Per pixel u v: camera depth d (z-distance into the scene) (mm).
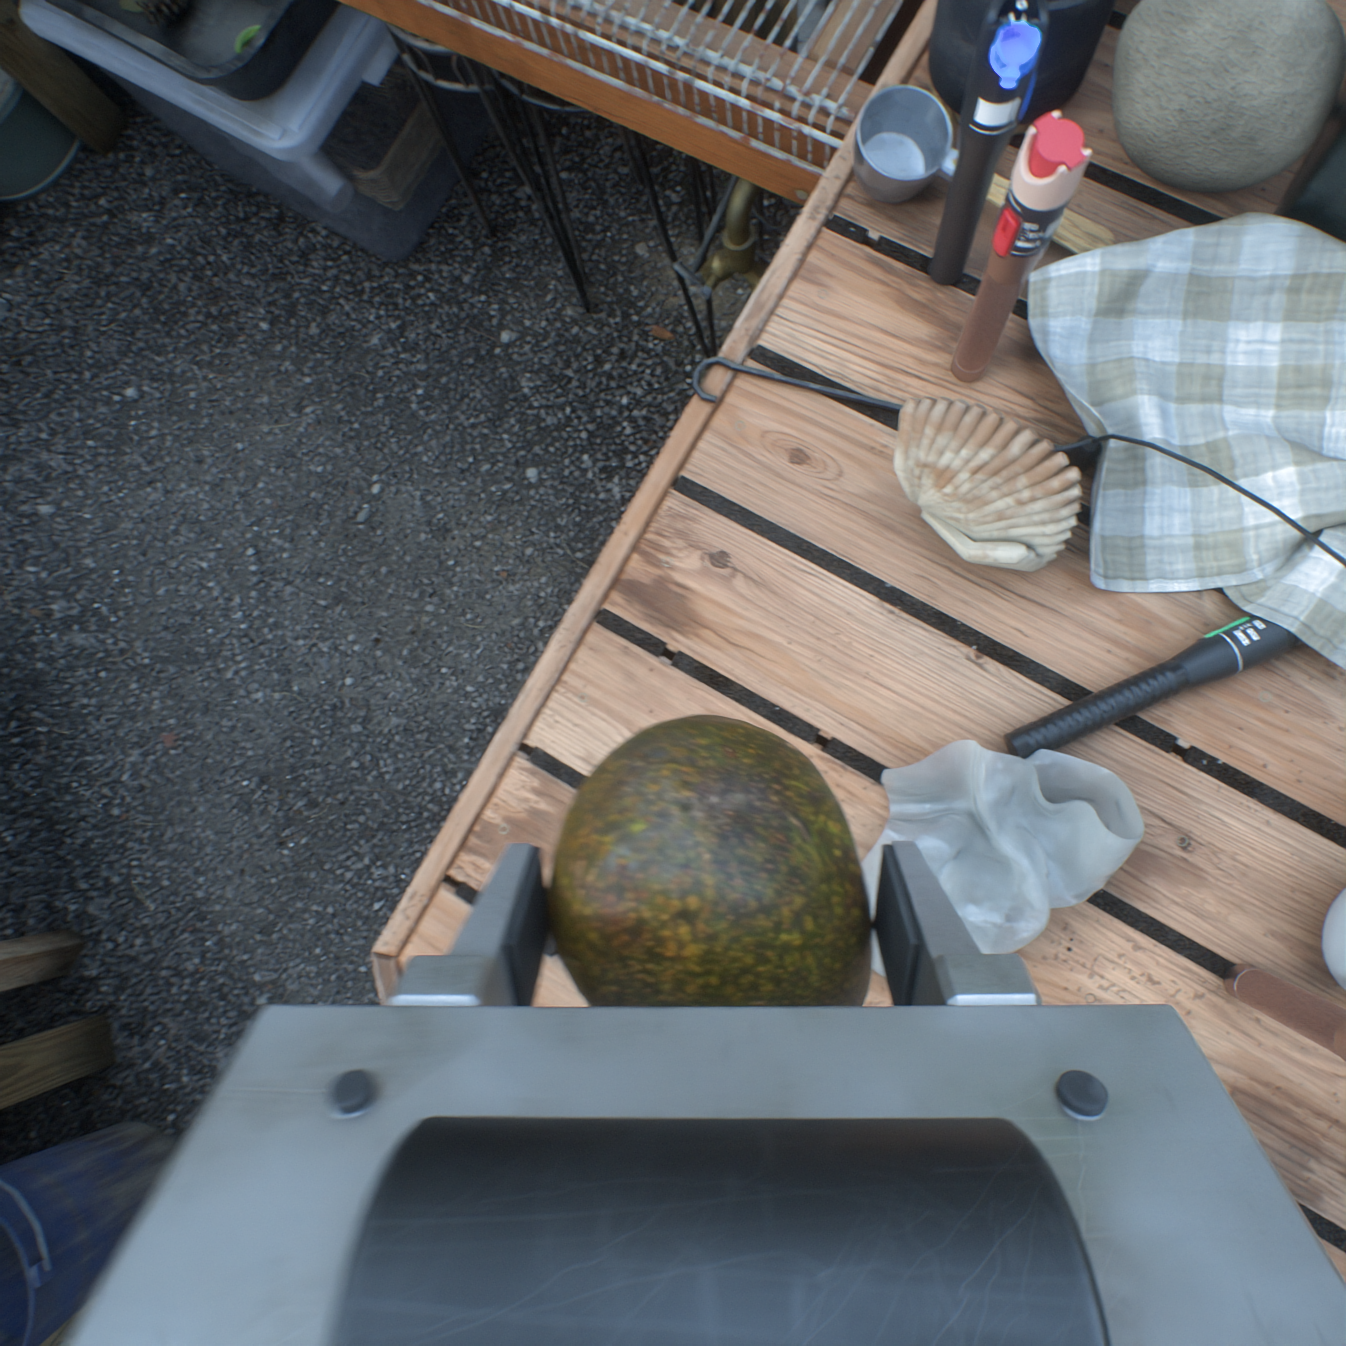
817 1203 77
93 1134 1310
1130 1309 83
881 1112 104
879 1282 71
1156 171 459
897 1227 75
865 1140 85
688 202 1375
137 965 1410
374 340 1430
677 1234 75
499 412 1395
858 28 527
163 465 1469
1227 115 408
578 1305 71
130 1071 1396
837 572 487
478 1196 78
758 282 873
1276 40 375
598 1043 114
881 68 558
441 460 1402
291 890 1380
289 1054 113
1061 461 398
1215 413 457
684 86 561
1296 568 430
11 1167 1154
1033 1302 70
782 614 489
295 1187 97
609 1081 109
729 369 505
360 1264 73
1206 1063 108
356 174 1225
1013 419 398
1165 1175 95
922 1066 110
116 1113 1393
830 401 495
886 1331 69
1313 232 441
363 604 1398
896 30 546
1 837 1467
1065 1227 74
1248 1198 93
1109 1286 85
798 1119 93
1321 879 439
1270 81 388
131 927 1414
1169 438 455
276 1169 99
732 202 783
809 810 163
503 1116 104
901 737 474
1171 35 394
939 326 489
